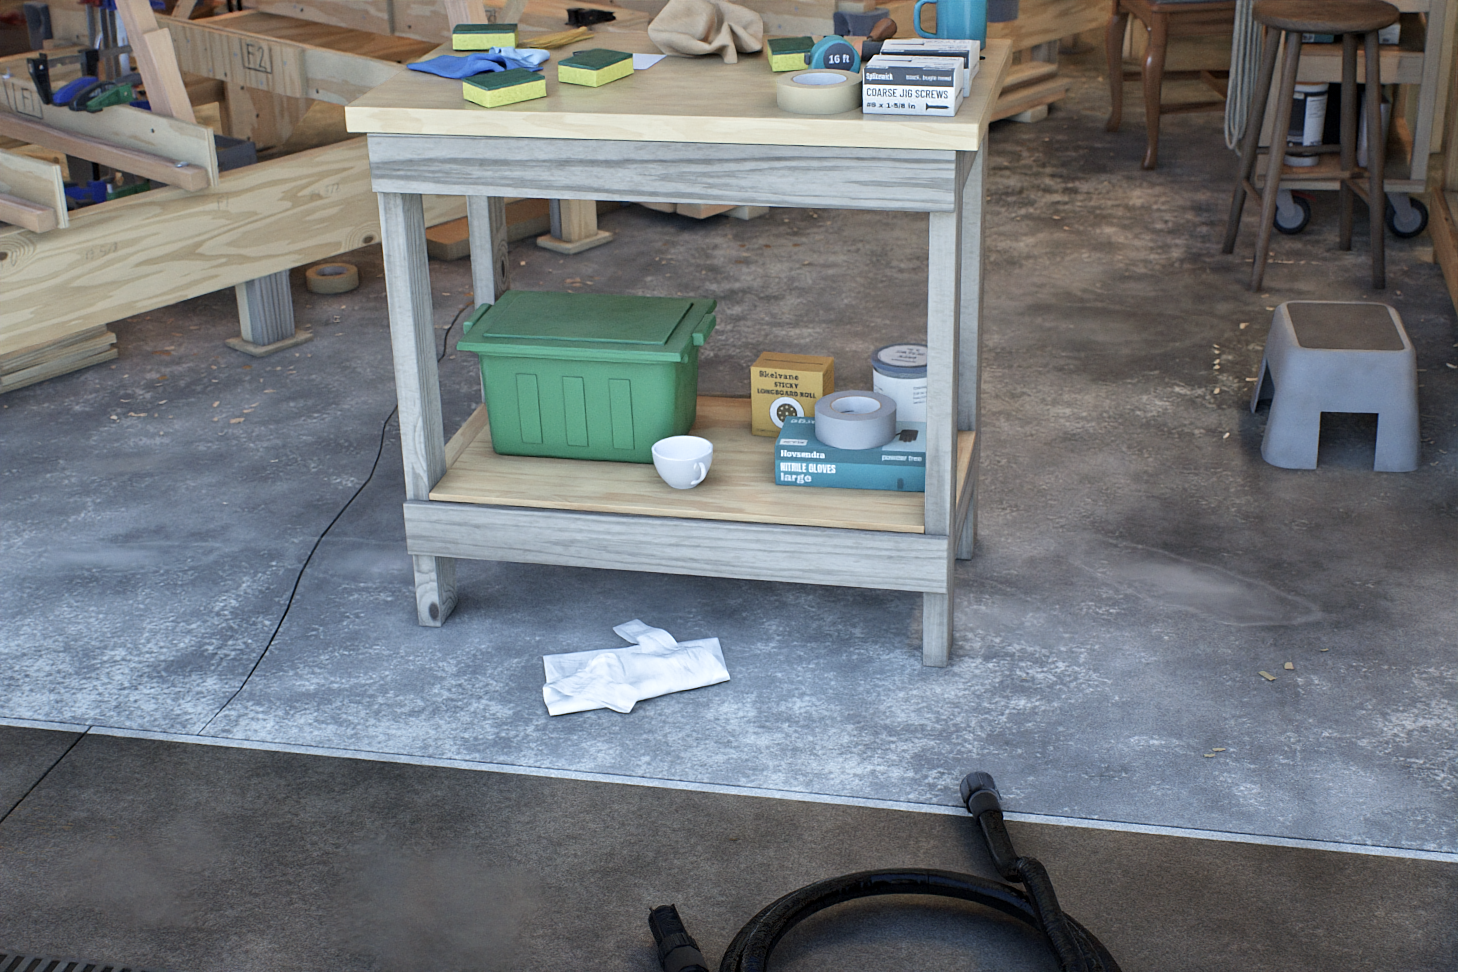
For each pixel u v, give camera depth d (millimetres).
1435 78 4891
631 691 3092
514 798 2872
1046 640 3253
